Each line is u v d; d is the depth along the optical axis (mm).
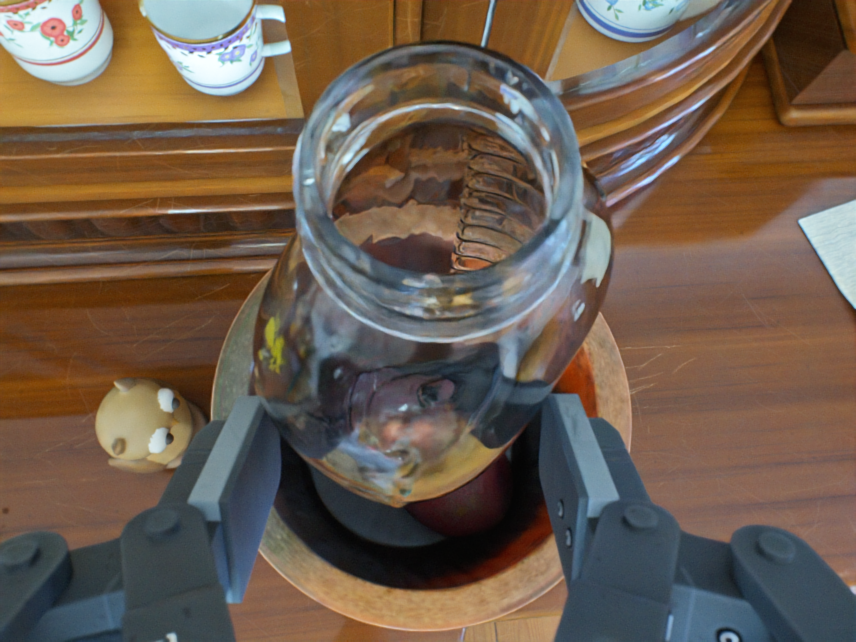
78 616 101
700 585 104
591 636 83
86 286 499
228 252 497
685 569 107
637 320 523
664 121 463
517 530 355
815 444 506
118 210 418
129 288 501
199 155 386
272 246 499
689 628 106
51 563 101
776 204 559
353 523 452
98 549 110
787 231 553
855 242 550
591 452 128
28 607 95
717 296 533
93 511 457
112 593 102
